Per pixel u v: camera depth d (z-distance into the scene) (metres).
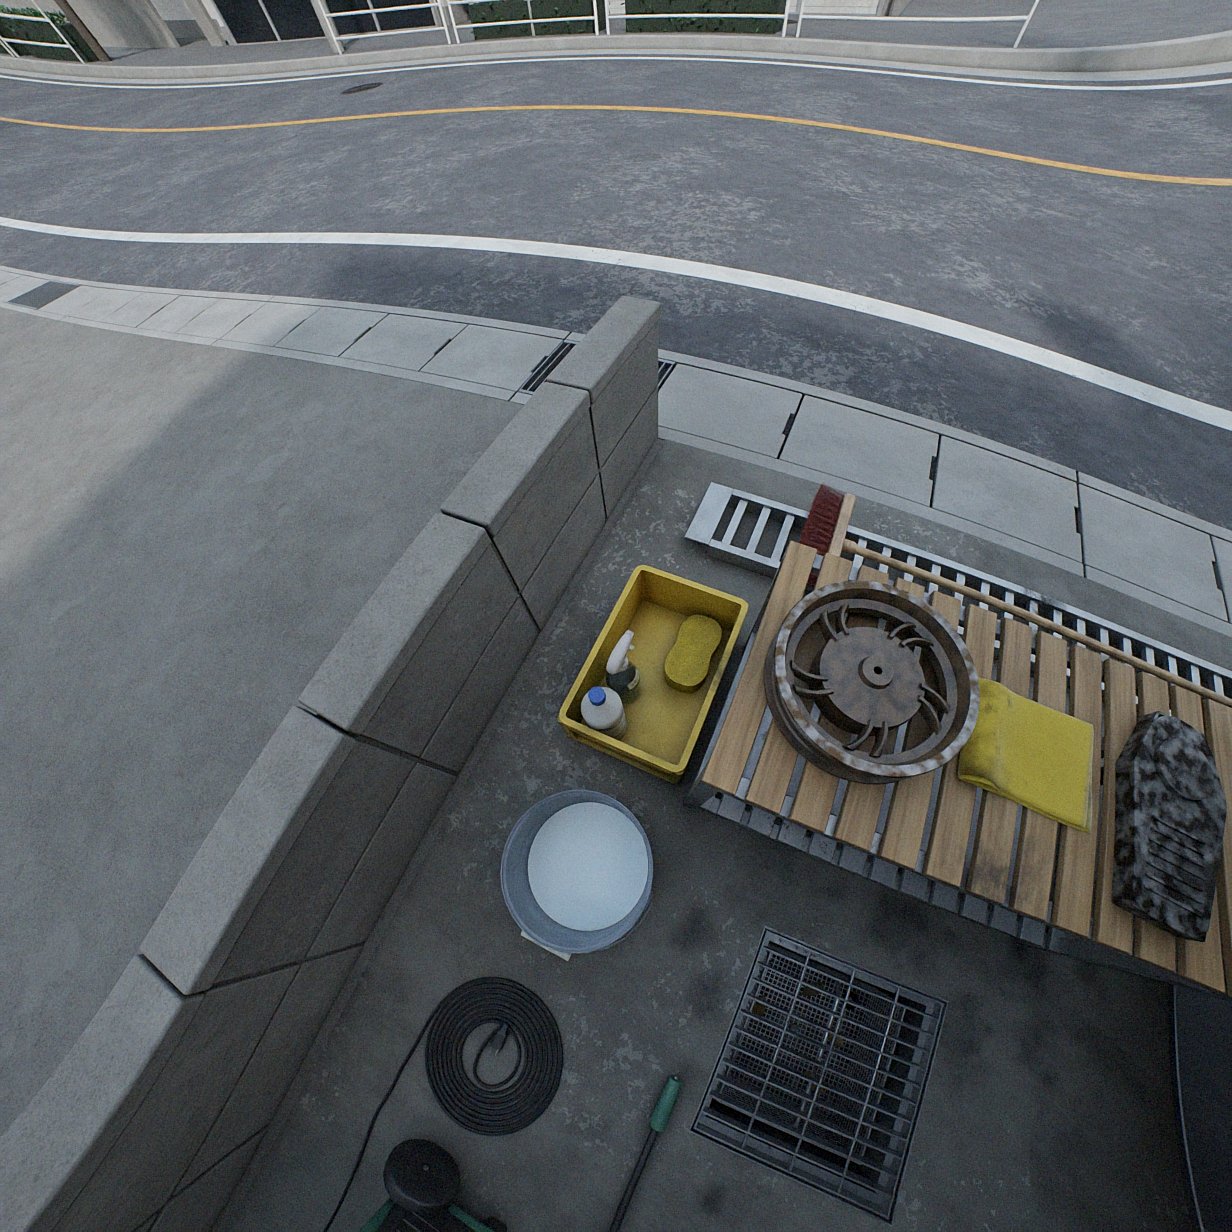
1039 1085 0.693
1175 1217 0.610
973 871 0.516
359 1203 0.671
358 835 0.734
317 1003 0.761
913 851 0.531
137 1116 0.456
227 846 0.551
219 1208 0.654
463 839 0.955
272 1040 0.664
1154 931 0.463
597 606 1.187
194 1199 0.591
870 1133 0.756
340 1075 0.763
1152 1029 0.711
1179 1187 0.623
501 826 0.964
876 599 0.631
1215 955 0.446
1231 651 1.032
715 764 0.593
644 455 1.389
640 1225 0.650
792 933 0.847
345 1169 0.693
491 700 1.035
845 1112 0.715
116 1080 0.433
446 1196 0.614
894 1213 0.633
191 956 0.492
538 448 0.836
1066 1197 0.624
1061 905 0.488
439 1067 0.770
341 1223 0.658
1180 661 0.995
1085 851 0.512
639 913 0.671
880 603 0.632
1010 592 1.101
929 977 0.793
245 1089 0.629
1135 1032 0.712
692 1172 0.682
